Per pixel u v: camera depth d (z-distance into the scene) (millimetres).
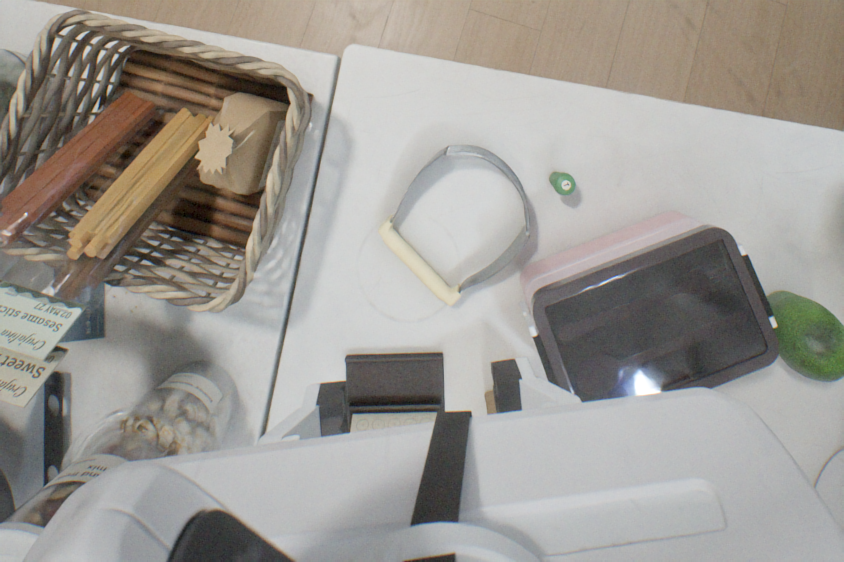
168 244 594
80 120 617
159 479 81
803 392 601
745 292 516
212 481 167
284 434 196
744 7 1504
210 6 1531
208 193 640
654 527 142
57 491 401
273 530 148
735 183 637
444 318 620
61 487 409
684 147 645
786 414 598
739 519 139
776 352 507
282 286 628
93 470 419
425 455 169
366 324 620
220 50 543
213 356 618
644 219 633
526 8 1514
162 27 679
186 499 82
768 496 144
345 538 147
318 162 663
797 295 581
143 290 504
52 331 419
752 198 634
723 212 633
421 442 175
